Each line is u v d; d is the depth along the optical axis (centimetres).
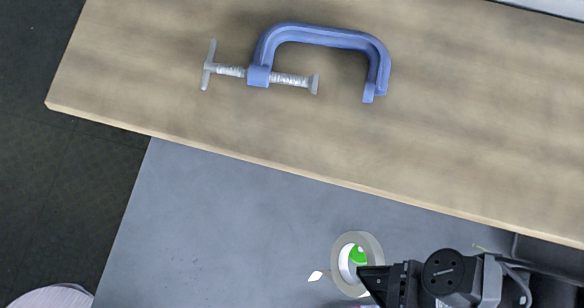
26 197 234.7
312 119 83.0
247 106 83.5
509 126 82.7
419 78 84.5
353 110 83.3
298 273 136.7
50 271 227.3
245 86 84.3
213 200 141.1
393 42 86.0
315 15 87.1
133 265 137.2
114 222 232.1
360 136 82.3
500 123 82.8
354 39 84.4
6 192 235.2
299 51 85.6
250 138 82.3
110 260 137.5
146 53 85.6
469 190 80.3
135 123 82.9
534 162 81.3
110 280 136.3
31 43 251.8
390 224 139.6
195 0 87.8
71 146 240.1
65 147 240.0
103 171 237.4
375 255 108.2
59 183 236.2
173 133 82.5
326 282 136.2
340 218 140.0
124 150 239.6
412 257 137.6
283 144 82.0
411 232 139.1
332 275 114.4
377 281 106.6
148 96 83.9
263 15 87.1
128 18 87.0
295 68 85.0
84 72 84.8
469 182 80.6
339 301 135.1
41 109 244.2
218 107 83.4
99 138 241.0
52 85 84.3
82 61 85.3
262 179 142.4
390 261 137.4
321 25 85.2
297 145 82.0
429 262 92.9
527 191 80.3
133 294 135.5
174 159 143.7
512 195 80.1
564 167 81.1
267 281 136.2
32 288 225.6
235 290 135.7
